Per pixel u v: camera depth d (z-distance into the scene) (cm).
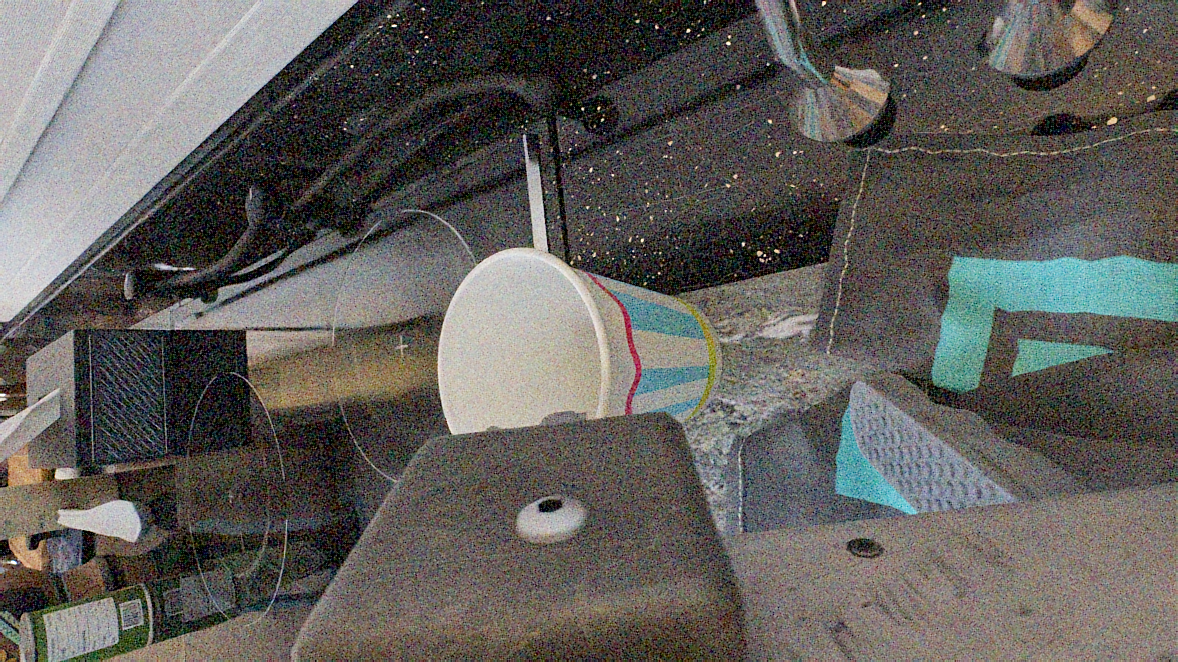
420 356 38.4
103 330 63.3
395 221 40.3
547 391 25.7
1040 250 17.6
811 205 23.7
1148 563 6.7
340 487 44.3
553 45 32.3
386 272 40.9
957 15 20.6
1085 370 15.8
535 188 32.5
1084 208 16.6
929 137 21.0
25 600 73.7
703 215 26.6
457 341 22.8
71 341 61.7
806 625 6.5
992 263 18.8
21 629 67.2
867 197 22.0
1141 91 17.6
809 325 23.4
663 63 28.0
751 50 25.3
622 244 29.3
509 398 24.2
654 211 28.2
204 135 41.6
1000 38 13.5
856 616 6.5
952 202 20.0
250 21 30.4
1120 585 6.4
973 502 11.4
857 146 18.5
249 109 39.4
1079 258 16.5
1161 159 15.6
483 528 5.1
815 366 23.2
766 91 24.9
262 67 34.5
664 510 5.1
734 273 25.7
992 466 11.2
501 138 34.7
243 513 54.7
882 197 21.6
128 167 45.0
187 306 64.1
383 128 37.6
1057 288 17.0
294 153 43.3
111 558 83.0
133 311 77.6
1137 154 16.0
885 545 7.6
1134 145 16.1
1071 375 16.1
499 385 24.1
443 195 37.2
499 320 23.7
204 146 44.2
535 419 24.4
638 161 28.8
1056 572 6.8
